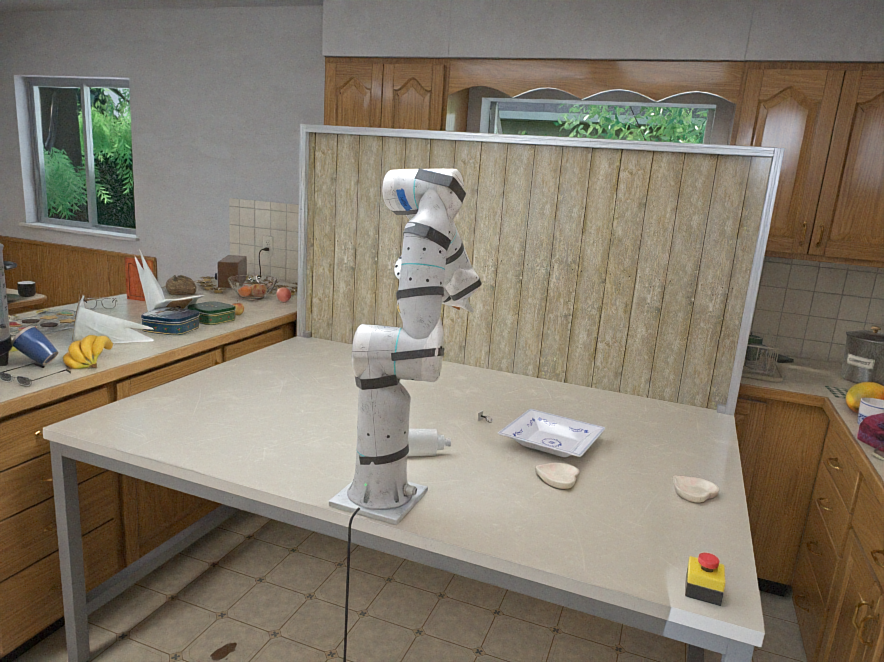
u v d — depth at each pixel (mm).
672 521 1578
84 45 4019
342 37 3060
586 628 2400
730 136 2651
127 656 2110
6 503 1857
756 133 2549
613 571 1357
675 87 2629
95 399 2096
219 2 3515
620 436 2086
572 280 2503
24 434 1878
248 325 2791
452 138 2535
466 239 2629
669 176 2301
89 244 4341
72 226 4477
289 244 3775
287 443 1857
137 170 4070
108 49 3960
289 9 3483
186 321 2581
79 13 3983
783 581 2591
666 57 2592
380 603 2455
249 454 1771
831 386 2510
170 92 3863
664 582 1332
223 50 3678
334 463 1755
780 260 2883
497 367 2692
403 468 1537
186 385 2262
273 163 3712
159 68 3856
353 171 2754
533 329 2601
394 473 1514
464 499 1612
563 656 2250
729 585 1338
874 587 1649
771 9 2434
